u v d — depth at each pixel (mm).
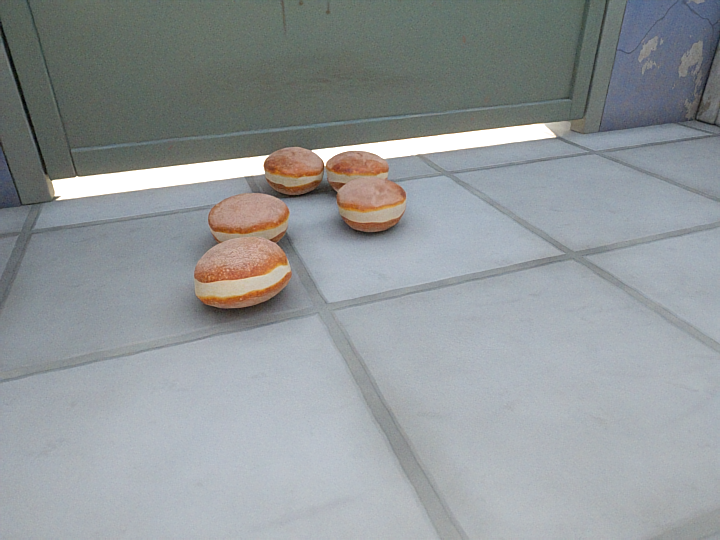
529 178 822
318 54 802
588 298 522
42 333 478
